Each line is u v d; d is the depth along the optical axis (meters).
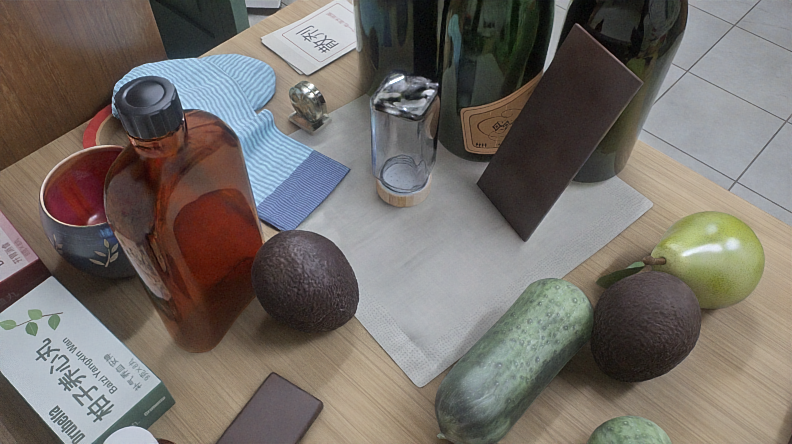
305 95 0.603
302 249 0.460
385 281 0.530
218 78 0.646
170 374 0.483
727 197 0.586
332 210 0.573
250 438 0.446
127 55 0.667
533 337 0.446
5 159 0.632
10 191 0.585
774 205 1.672
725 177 1.726
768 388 0.480
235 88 0.638
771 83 1.944
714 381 0.483
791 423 0.464
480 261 0.542
